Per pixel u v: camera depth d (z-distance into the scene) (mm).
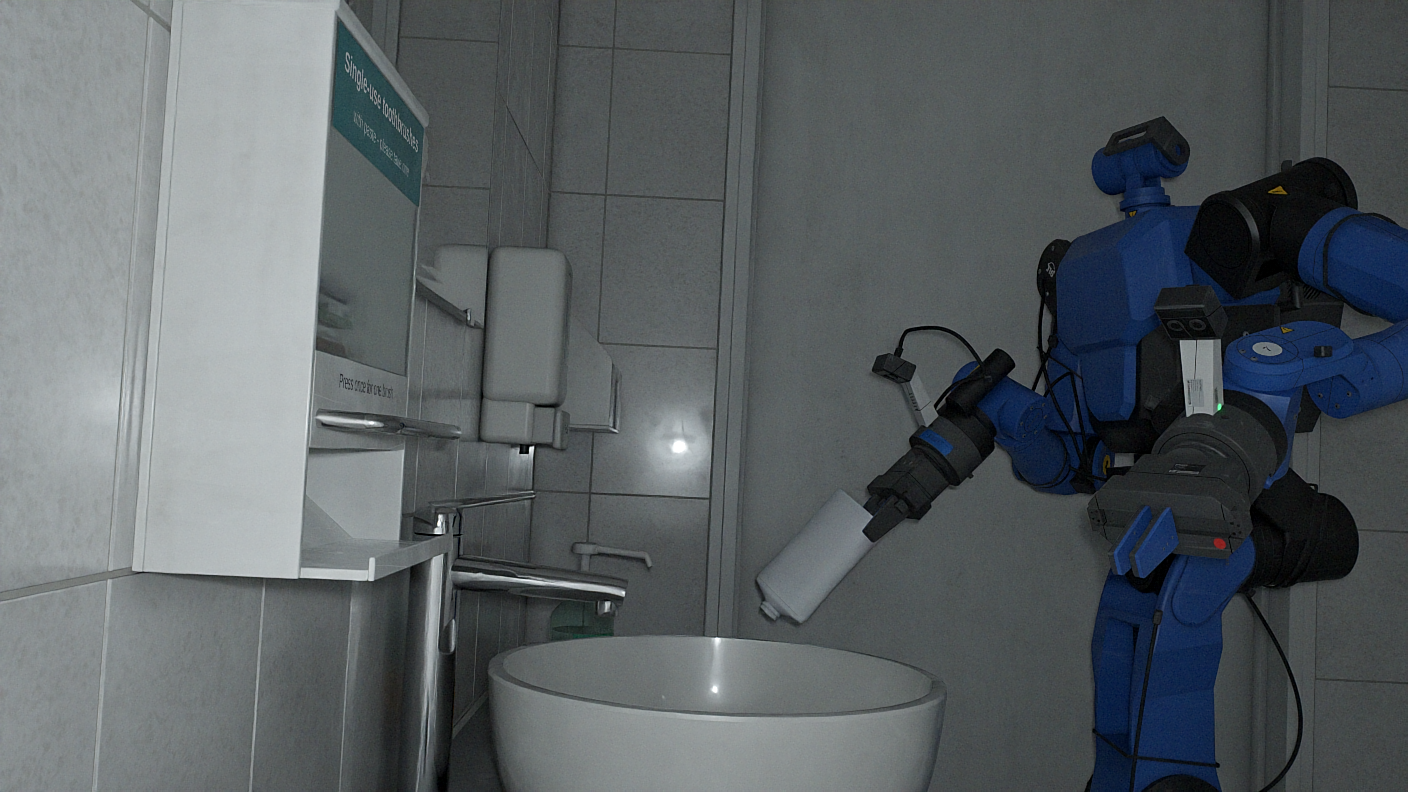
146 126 545
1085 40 2178
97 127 501
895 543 2126
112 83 512
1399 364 1067
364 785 995
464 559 1069
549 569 1073
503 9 1492
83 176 492
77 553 502
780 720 884
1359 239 1241
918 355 2144
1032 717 2115
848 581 2121
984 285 2152
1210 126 2174
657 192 2050
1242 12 2186
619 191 2049
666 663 1254
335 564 578
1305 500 1547
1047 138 2167
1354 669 2030
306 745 830
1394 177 2074
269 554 553
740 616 2115
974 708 2114
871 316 2146
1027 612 2124
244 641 701
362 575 558
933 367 2143
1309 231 1287
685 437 2030
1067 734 2114
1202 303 954
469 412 1393
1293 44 2111
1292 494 1544
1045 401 1558
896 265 2151
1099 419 1613
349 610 923
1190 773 1521
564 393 1523
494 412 1459
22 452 457
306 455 556
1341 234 1258
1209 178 2169
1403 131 2079
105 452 522
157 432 554
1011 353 2147
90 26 492
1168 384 1488
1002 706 2115
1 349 439
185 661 618
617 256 2043
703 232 2048
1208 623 1502
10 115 438
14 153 442
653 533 2021
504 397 1455
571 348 1709
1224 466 947
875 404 2138
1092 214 2162
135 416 548
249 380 556
